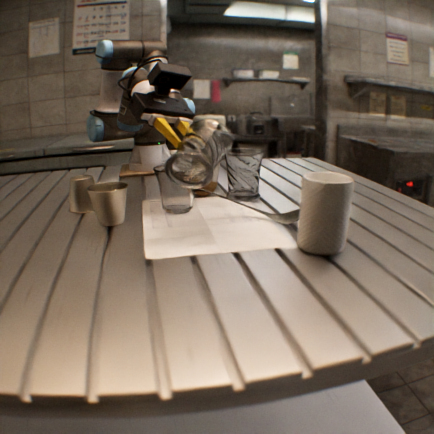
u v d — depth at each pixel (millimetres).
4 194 842
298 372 275
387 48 2279
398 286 403
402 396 1098
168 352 304
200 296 399
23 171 1593
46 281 422
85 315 356
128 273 450
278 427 821
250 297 396
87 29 1928
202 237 565
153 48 829
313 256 494
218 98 4770
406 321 332
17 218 657
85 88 2096
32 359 291
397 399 1087
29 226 614
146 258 493
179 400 262
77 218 655
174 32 4309
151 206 720
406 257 479
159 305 380
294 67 4769
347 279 428
